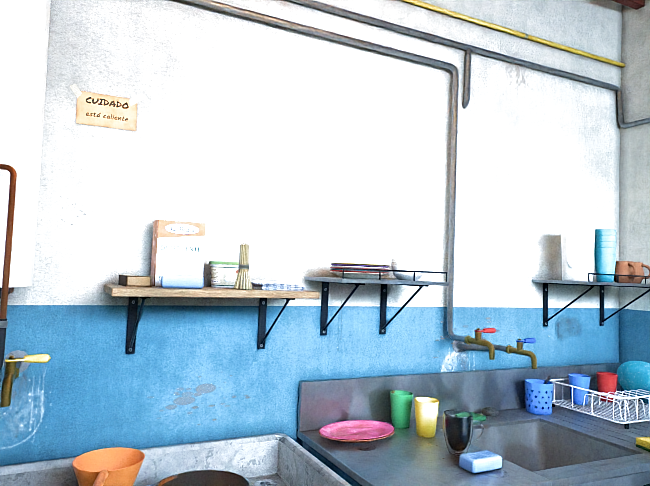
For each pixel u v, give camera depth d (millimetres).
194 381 1624
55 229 1472
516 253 2236
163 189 1603
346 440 1611
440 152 2077
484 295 2150
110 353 1522
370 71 1947
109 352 1521
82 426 1484
